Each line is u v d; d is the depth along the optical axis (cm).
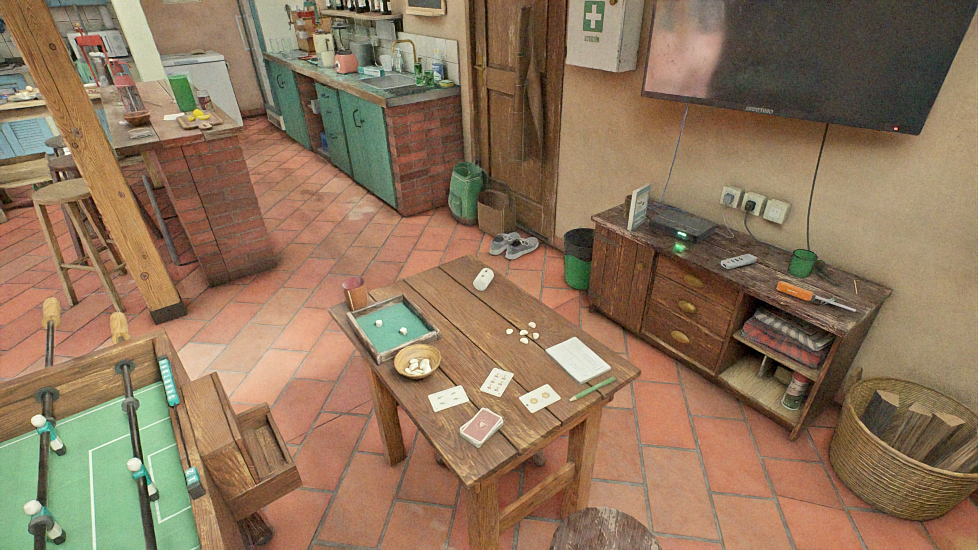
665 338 230.1
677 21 178.7
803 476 181.1
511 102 324.4
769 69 166.0
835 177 182.1
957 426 162.2
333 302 283.2
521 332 140.6
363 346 138.0
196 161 266.0
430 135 360.8
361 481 183.6
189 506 94.3
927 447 170.0
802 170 190.5
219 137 265.1
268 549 162.6
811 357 179.9
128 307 283.5
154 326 267.7
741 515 168.9
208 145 266.5
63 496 96.7
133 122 270.6
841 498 173.7
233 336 258.7
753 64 168.5
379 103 335.9
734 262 192.5
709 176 223.2
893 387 182.0
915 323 177.4
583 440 139.4
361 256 328.0
